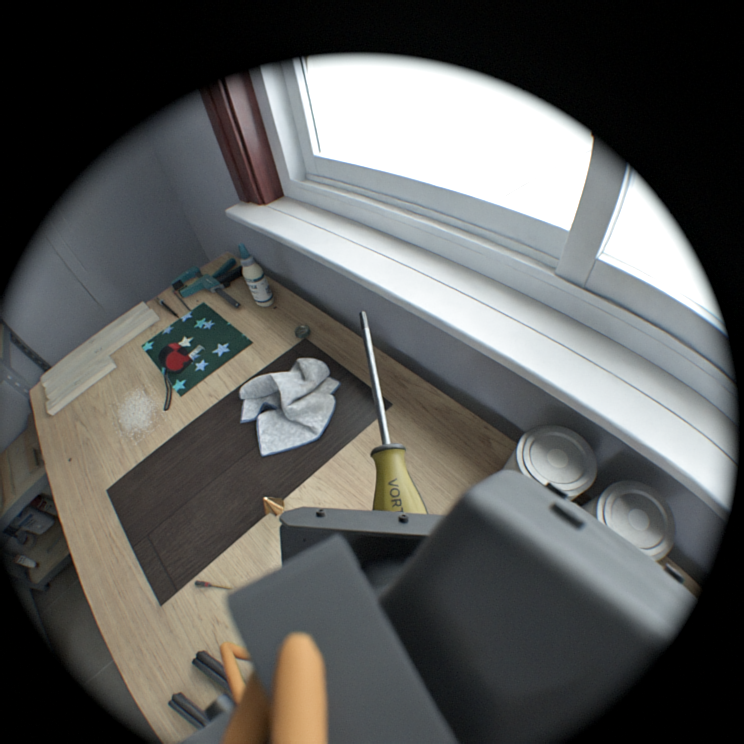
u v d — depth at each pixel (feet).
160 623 1.626
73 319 3.870
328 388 2.256
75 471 2.217
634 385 1.211
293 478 1.960
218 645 1.545
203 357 2.608
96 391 2.616
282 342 2.575
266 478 1.984
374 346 2.683
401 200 1.859
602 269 1.197
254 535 1.818
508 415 1.974
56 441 2.399
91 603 1.713
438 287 1.639
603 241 1.127
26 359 3.676
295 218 2.230
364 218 2.007
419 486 1.838
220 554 1.782
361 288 2.256
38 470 3.688
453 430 1.987
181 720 1.369
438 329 1.937
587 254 1.204
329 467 1.970
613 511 1.250
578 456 1.390
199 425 2.260
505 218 1.485
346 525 0.460
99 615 1.673
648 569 0.170
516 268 1.476
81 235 3.359
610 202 1.000
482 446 1.909
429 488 1.824
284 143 2.056
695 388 1.149
